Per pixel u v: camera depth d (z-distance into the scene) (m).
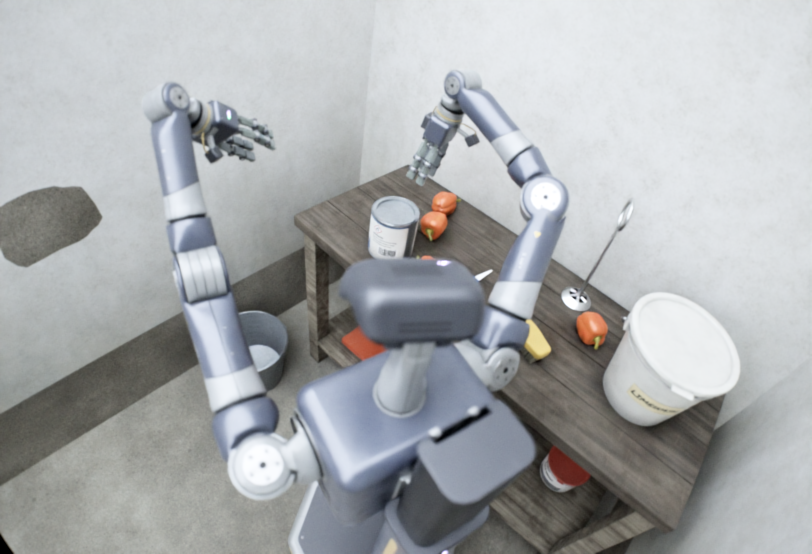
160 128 0.661
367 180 1.851
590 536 1.057
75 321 1.182
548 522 1.350
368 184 1.489
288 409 1.686
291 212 1.680
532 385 1.010
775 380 0.995
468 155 1.414
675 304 0.961
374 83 1.555
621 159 1.064
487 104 0.851
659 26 0.851
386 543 0.729
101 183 1.032
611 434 0.940
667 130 0.948
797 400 0.837
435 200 1.380
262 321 1.739
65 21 0.758
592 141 1.098
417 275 0.518
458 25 1.206
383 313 0.474
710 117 0.866
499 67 1.184
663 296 0.961
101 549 1.184
